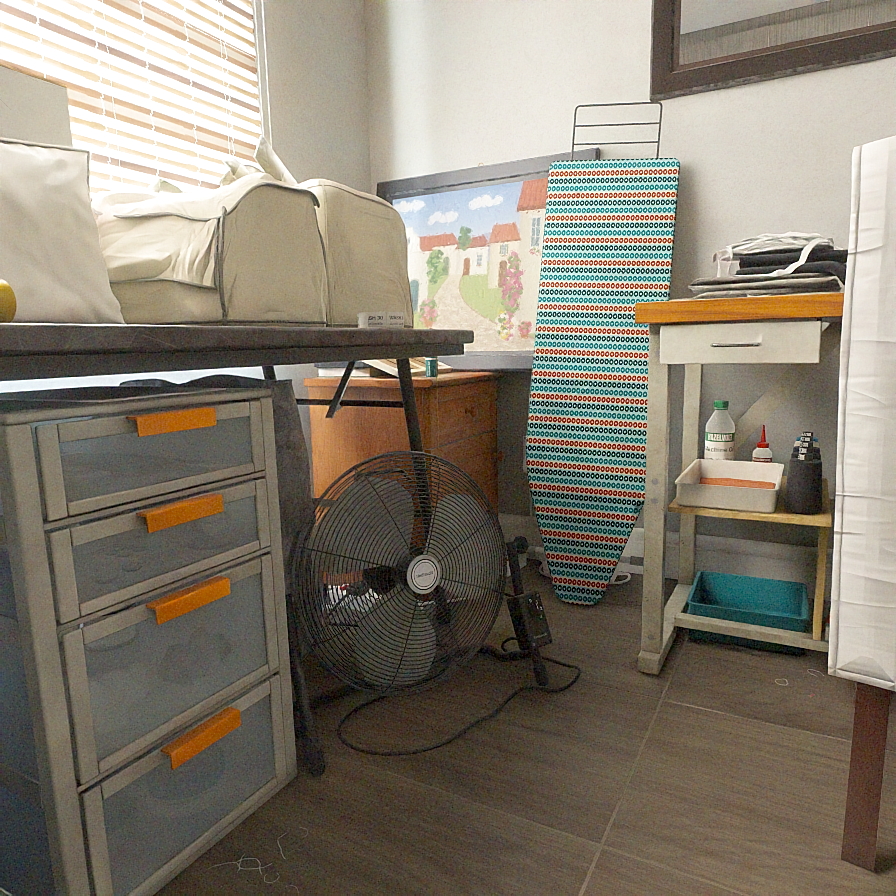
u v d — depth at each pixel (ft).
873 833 2.907
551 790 3.486
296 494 4.698
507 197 6.658
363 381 5.956
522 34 6.435
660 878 2.902
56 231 3.052
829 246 4.773
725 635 5.082
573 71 6.264
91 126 4.436
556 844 3.112
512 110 6.596
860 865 2.936
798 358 3.878
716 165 5.819
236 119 5.521
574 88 6.284
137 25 4.685
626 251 5.874
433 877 2.936
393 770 3.680
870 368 2.606
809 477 4.238
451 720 4.154
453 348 4.843
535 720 4.133
